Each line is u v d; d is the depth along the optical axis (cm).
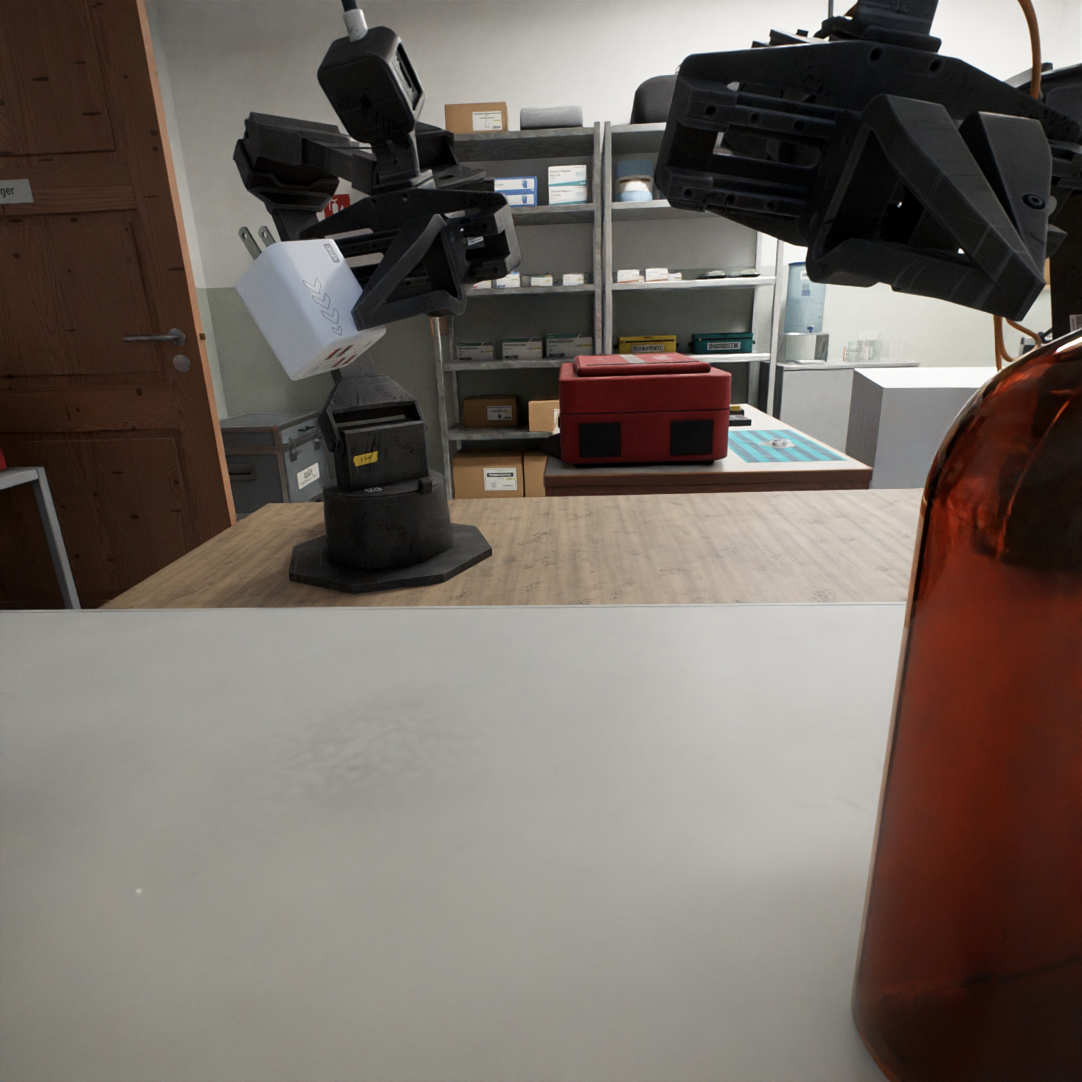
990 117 20.1
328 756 30.6
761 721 32.1
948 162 18.6
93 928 22.2
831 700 33.6
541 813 26.6
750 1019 18.6
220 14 348.8
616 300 380.8
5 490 222.5
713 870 23.6
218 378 403.2
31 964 21.0
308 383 404.7
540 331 388.2
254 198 374.9
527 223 361.0
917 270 19.5
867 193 21.9
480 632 42.3
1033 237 17.6
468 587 63.8
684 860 24.1
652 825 25.8
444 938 21.4
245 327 396.7
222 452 216.5
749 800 26.9
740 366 388.0
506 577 66.0
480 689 35.8
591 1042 18.2
